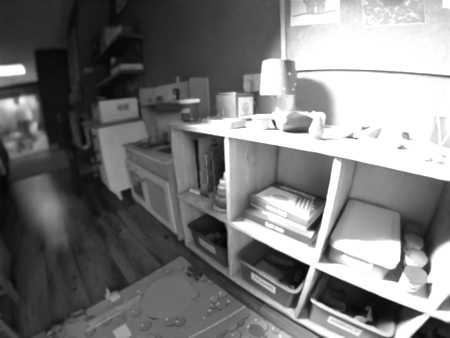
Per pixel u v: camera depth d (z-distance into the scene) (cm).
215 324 70.3
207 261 101.0
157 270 99.3
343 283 77.5
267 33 81.4
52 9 200.7
